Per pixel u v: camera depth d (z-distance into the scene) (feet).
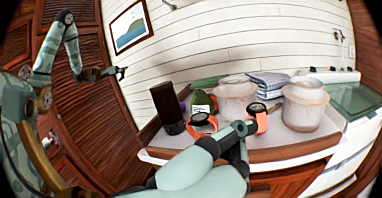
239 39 1.559
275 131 0.694
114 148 2.339
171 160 0.188
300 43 1.183
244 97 0.857
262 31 1.372
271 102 1.061
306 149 0.383
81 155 1.471
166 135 1.041
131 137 2.954
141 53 2.168
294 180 0.511
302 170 0.473
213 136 0.235
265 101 1.118
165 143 0.933
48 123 1.579
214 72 1.931
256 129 0.274
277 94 1.045
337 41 0.705
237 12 1.360
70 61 0.708
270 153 0.468
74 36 0.590
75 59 0.740
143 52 2.145
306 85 0.533
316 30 0.909
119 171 2.285
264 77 1.184
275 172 0.587
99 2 1.722
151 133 1.020
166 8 1.615
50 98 0.477
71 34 0.541
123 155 2.575
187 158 0.181
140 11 1.707
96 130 1.972
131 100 2.861
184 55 1.949
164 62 2.116
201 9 1.496
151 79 2.375
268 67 1.592
